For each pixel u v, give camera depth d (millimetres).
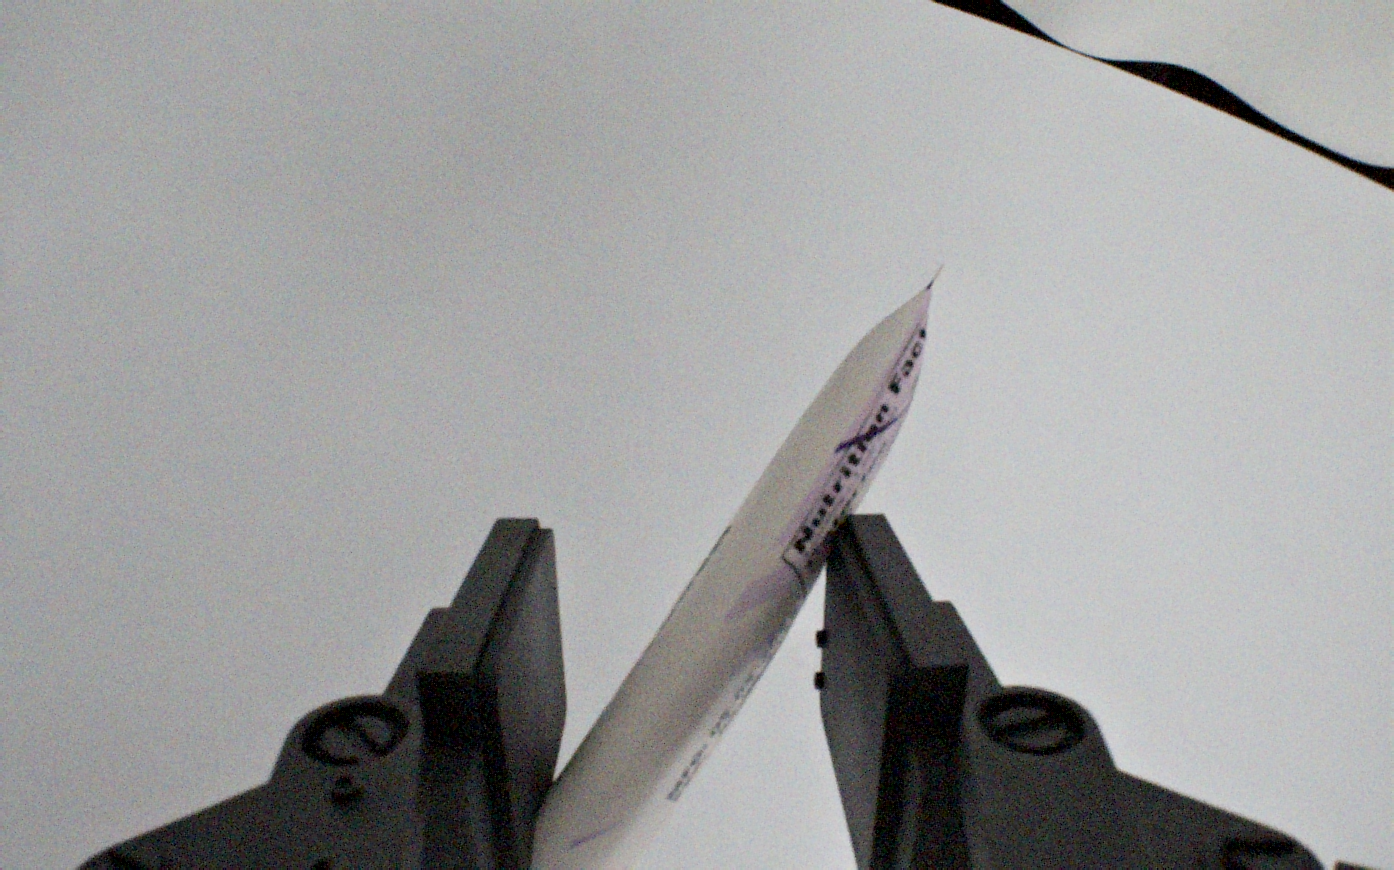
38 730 379
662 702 94
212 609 394
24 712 381
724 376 417
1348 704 383
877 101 448
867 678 86
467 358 419
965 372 418
